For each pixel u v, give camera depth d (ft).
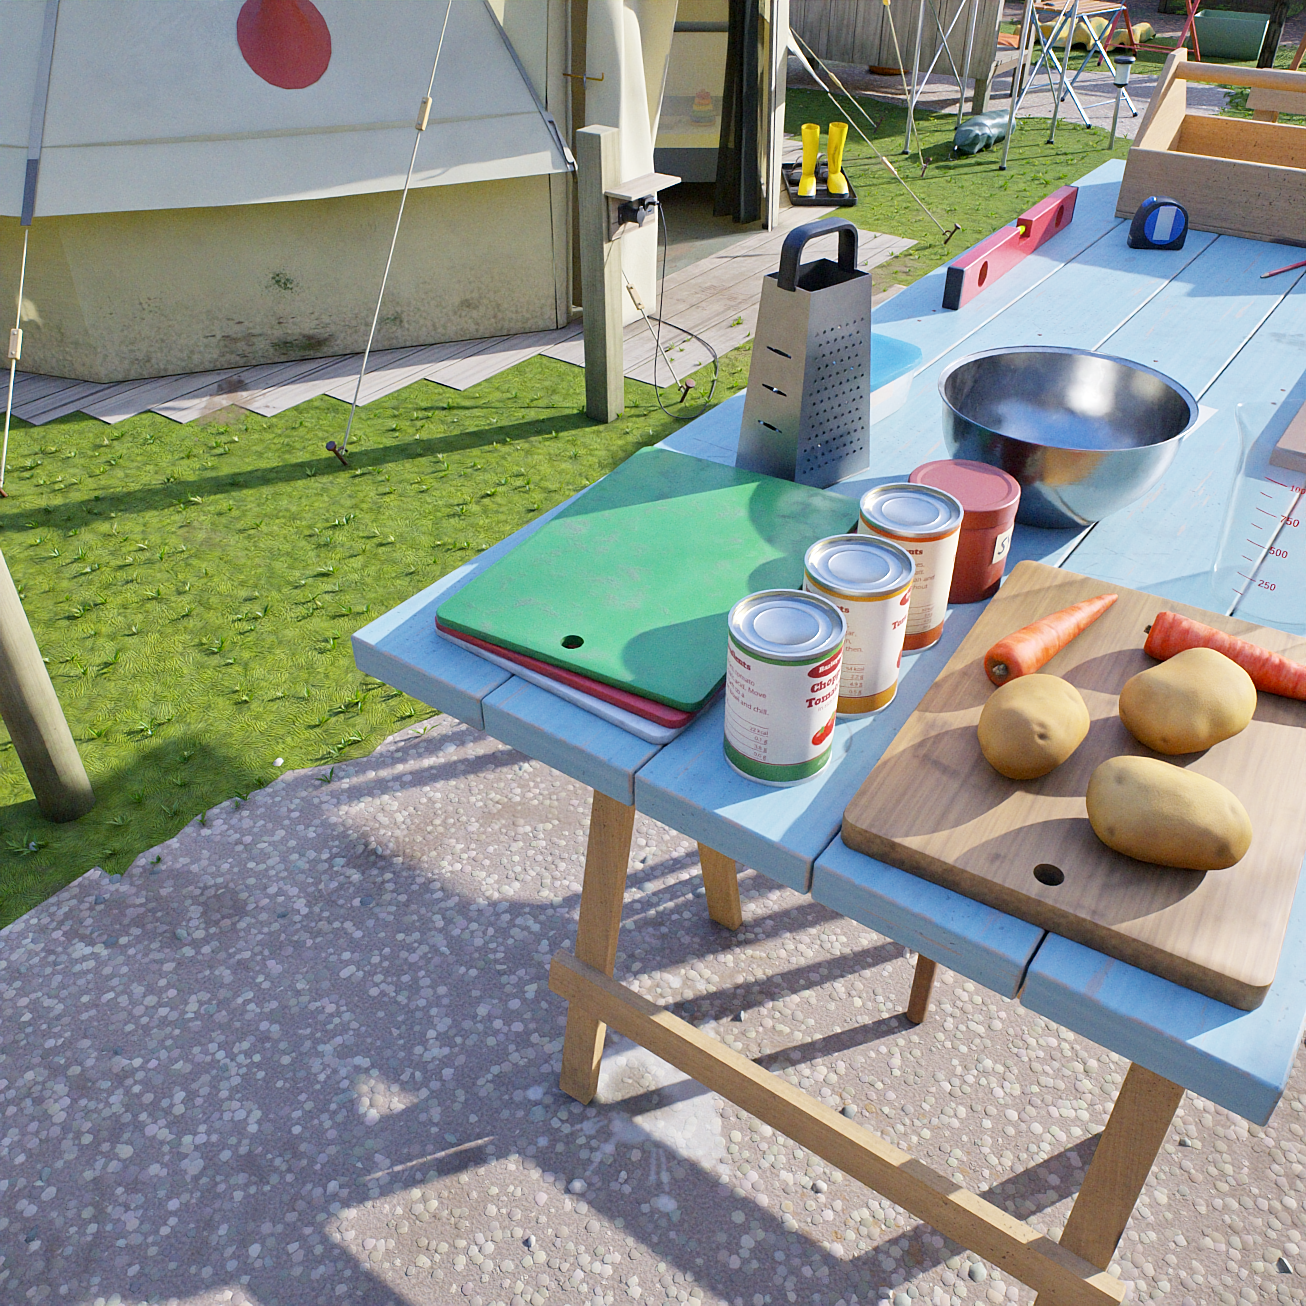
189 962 5.303
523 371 10.610
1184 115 6.350
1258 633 2.922
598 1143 4.600
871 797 2.450
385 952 5.349
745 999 5.144
